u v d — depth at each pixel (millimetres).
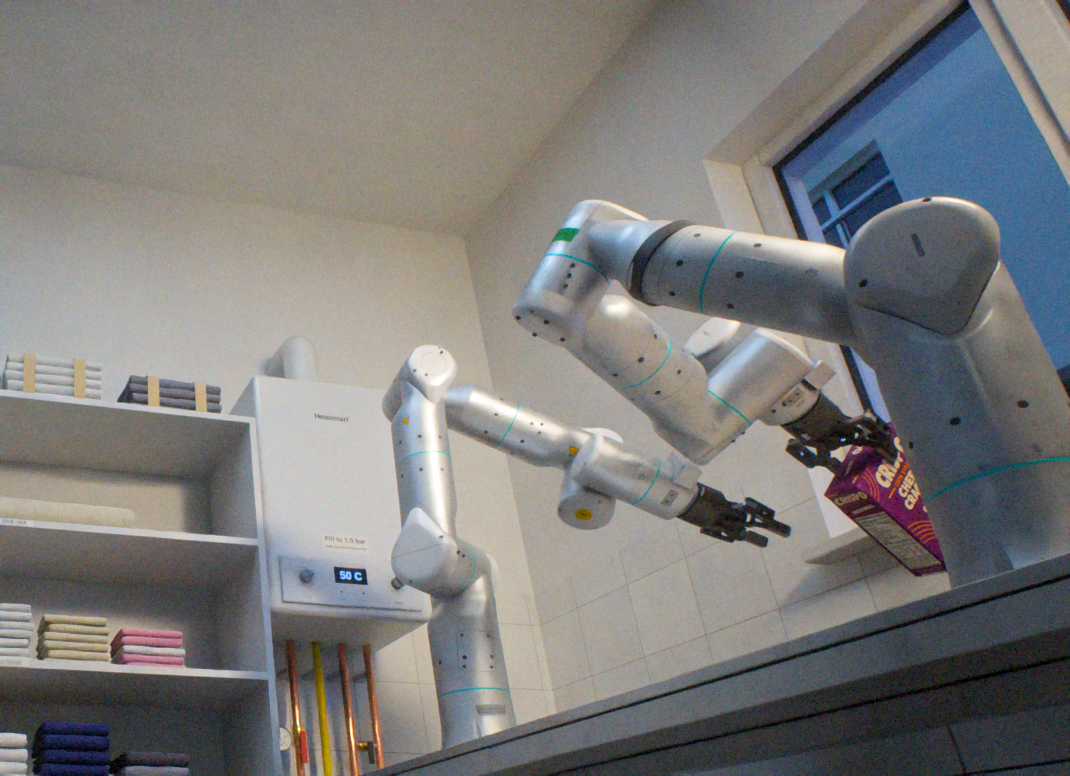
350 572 2336
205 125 2885
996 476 829
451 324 3179
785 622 1984
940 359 882
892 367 923
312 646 2502
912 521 1483
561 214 2827
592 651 2547
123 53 2645
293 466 2436
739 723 1206
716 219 2250
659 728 1051
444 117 2860
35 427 2413
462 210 3234
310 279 3121
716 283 1117
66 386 2350
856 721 1102
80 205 3032
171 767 2034
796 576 1968
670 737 1295
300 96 2785
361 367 3018
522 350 2963
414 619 2339
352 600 2306
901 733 1076
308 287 3105
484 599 1675
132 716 2374
